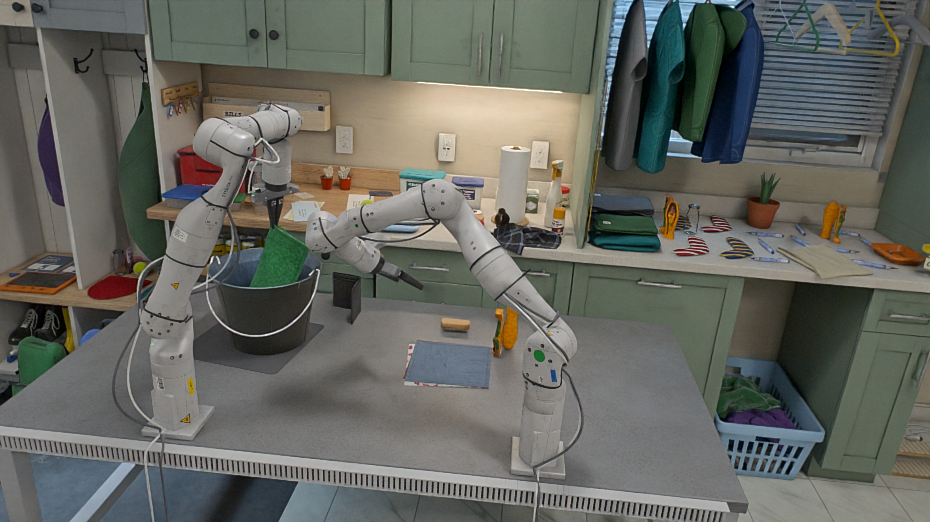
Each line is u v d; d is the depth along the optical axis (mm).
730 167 2790
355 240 1663
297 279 2104
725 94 2291
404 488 1504
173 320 1463
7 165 2932
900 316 2281
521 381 1891
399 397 1780
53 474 2438
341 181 2884
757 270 2292
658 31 2353
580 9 2325
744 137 2162
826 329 2619
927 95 2511
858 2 2568
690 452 1628
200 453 1524
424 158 2900
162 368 1514
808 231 2726
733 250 2421
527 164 2505
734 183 2812
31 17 2444
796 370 2855
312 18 2378
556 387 1435
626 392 1868
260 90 2854
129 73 2859
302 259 1886
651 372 1980
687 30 2355
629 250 2370
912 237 2528
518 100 2777
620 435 1677
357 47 2398
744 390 2807
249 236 2742
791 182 2788
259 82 2853
